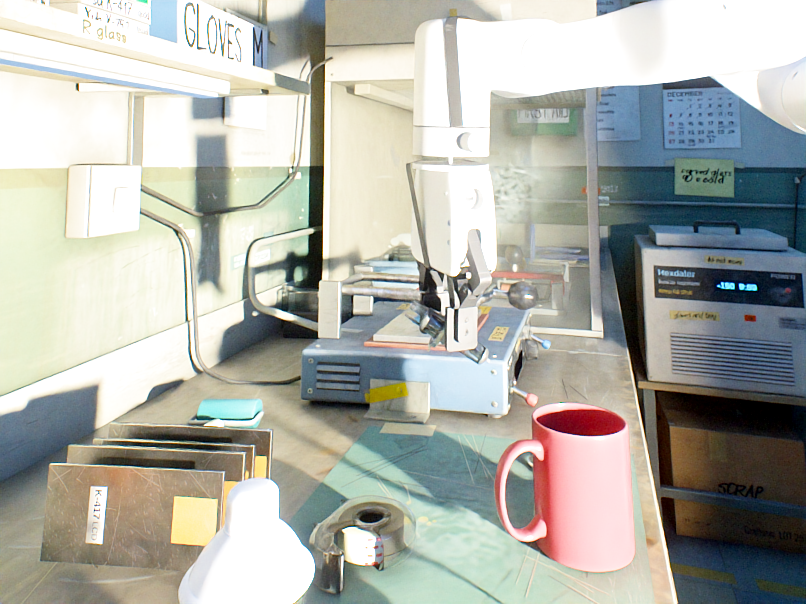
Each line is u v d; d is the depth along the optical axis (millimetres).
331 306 1019
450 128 650
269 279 1358
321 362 954
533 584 570
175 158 1064
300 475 754
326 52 1484
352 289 1027
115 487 590
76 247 873
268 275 1354
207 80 791
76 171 856
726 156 2682
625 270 2738
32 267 812
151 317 1012
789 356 2137
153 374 1009
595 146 1347
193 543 572
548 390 1020
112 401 931
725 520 2211
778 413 2409
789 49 706
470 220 643
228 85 834
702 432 2233
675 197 2713
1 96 774
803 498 2176
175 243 1064
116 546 586
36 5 528
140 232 986
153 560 579
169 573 594
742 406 2459
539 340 1186
